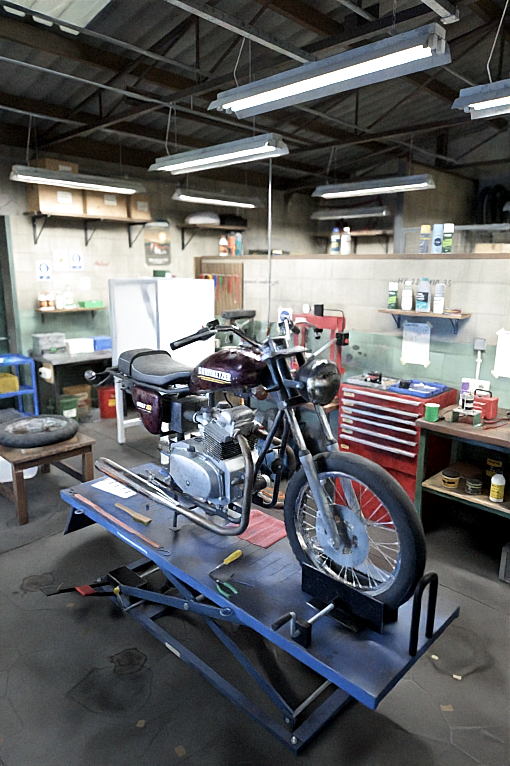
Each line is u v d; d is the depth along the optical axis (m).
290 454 2.243
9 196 5.428
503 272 3.280
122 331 5.122
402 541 1.731
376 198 8.289
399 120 6.454
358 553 1.863
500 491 2.916
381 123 6.438
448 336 3.598
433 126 4.508
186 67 3.342
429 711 2.141
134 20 3.844
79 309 5.987
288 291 4.541
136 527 2.573
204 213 6.904
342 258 4.099
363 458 1.837
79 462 4.790
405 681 2.295
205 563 2.268
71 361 5.588
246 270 4.860
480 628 2.638
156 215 6.756
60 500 4.017
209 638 2.547
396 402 3.438
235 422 2.202
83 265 6.145
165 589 2.859
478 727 2.069
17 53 4.091
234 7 3.787
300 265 4.403
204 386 2.178
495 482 2.917
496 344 3.380
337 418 4.384
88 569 3.113
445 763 1.917
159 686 2.254
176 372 2.394
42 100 4.980
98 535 3.504
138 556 3.257
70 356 5.717
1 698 2.183
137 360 2.593
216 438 2.212
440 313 3.499
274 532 2.531
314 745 1.984
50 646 2.483
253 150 3.431
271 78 2.540
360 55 2.151
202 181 7.197
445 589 2.955
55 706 2.147
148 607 2.773
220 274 5.089
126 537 2.515
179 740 1.999
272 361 1.943
